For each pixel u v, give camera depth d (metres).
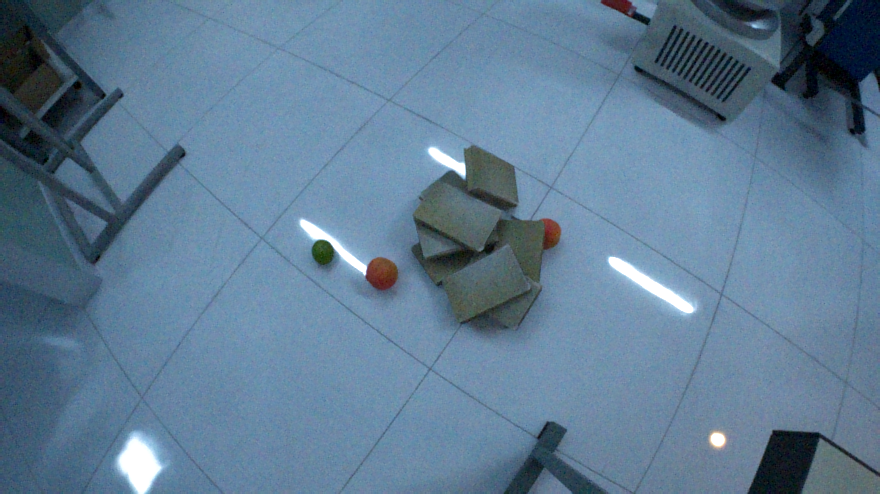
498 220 0.900
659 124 1.164
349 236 1.004
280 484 0.743
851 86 1.244
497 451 0.785
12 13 1.178
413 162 1.097
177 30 1.458
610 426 0.799
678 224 1.012
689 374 0.839
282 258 0.979
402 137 1.135
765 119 1.197
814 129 1.191
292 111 1.192
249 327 0.901
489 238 0.909
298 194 1.059
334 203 1.046
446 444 0.793
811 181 1.082
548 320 0.910
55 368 0.818
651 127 1.157
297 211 1.037
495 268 0.863
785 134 1.170
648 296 0.928
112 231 0.988
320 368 0.863
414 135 1.138
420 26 1.361
